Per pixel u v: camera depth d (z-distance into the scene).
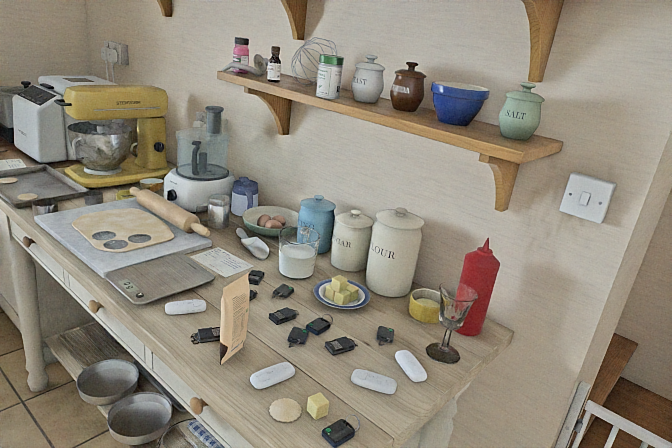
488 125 1.137
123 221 1.481
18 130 1.970
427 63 1.244
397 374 1.019
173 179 1.653
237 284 0.950
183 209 1.493
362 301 1.231
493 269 1.113
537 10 0.932
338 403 0.923
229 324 0.942
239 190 1.644
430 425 1.327
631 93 0.967
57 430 1.856
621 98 0.980
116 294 1.164
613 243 1.045
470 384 1.360
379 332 1.127
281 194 1.718
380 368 1.030
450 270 1.326
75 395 2.024
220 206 1.538
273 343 1.065
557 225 1.114
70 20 2.359
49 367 2.152
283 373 0.957
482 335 1.189
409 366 1.022
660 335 2.127
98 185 1.735
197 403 0.996
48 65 2.355
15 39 2.223
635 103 0.966
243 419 0.861
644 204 1.008
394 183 1.389
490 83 1.148
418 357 1.080
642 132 0.968
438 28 1.205
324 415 0.886
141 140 1.909
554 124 1.073
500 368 1.287
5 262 2.097
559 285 1.139
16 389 2.016
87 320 2.231
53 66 2.372
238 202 1.658
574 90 1.033
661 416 2.046
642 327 2.168
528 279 1.186
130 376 1.876
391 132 1.360
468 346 1.141
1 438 1.795
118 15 2.197
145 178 1.847
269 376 0.944
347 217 1.386
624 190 1.010
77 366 1.894
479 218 1.238
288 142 1.640
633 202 1.004
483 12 1.125
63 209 1.563
